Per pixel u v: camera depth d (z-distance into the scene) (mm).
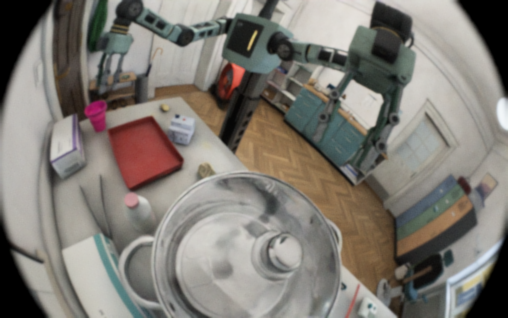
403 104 1831
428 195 1806
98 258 137
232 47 610
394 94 117
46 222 92
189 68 2399
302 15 2254
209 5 1554
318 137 181
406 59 94
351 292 331
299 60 506
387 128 122
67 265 82
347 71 161
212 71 2455
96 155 302
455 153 1207
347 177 2595
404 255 1533
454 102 966
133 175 333
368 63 126
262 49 559
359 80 173
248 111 995
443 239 955
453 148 1224
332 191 2193
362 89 2280
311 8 2049
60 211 155
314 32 2326
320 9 1957
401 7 722
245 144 2079
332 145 2542
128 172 331
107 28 688
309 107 2562
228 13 1622
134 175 335
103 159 310
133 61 1307
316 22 2179
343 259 1417
